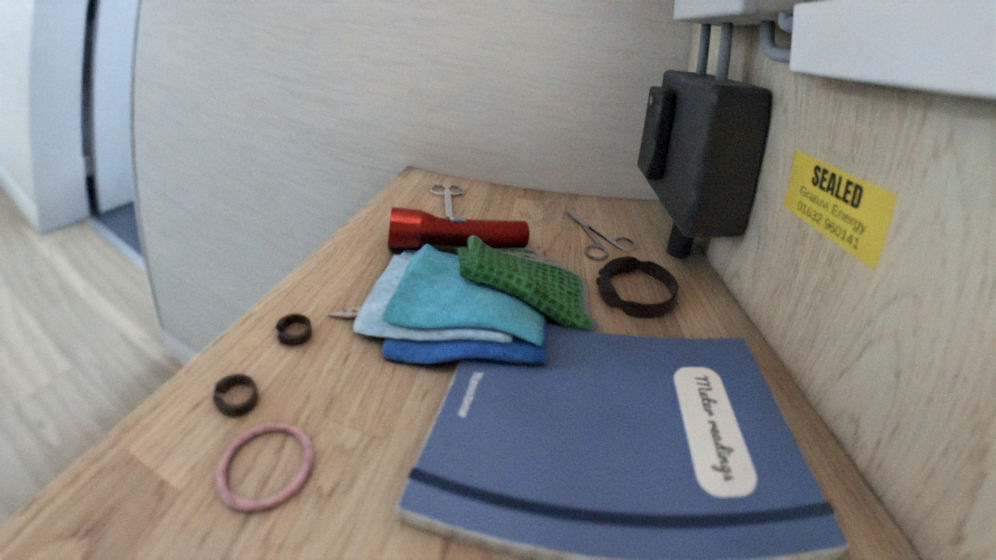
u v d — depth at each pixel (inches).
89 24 38.03
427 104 19.29
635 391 5.37
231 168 19.35
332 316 6.88
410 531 2.14
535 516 2.51
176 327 17.86
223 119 19.74
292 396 4.10
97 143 30.95
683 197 10.95
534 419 4.61
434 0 19.86
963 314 2.42
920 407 2.17
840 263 5.66
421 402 4.95
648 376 5.81
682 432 4.10
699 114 11.22
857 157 6.28
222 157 19.46
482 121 19.07
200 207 19.12
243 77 19.96
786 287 7.11
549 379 5.77
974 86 3.03
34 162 20.61
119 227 29.36
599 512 2.56
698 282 10.30
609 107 18.85
